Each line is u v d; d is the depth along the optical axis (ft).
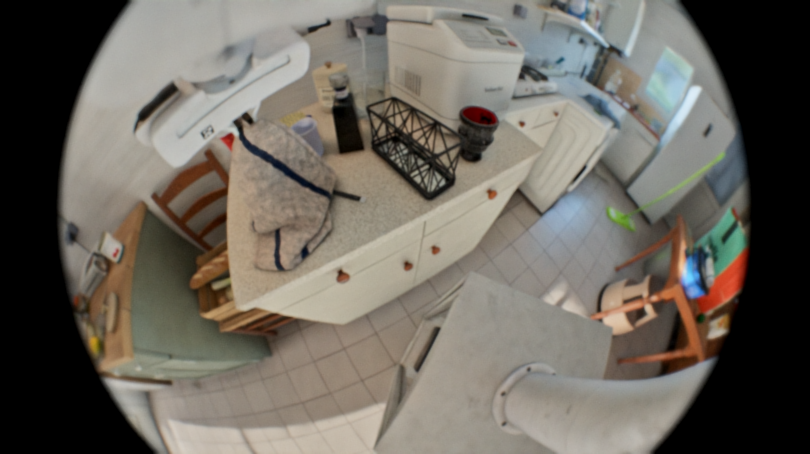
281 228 1.082
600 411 0.180
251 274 0.948
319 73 1.480
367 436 2.018
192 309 1.540
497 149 1.523
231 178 1.391
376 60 2.014
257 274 0.952
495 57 1.060
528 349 0.769
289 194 0.959
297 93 1.840
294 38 0.447
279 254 0.952
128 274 0.679
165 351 0.762
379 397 2.487
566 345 0.742
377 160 1.432
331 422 2.129
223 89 0.362
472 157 1.394
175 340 0.990
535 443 0.433
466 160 1.422
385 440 0.541
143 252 1.021
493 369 0.735
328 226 1.078
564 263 3.737
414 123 1.703
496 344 0.806
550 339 0.780
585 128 2.569
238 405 1.932
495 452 0.452
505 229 4.278
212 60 0.238
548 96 2.461
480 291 0.966
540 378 0.563
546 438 0.268
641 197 4.280
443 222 1.617
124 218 0.975
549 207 4.613
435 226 1.586
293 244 0.970
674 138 2.213
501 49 1.052
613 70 4.186
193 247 2.099
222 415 1.640
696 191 2.250
